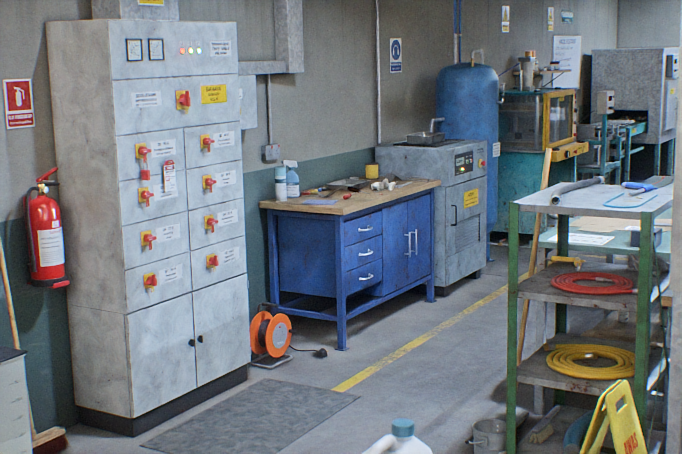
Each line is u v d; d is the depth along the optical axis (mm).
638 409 3484
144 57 4178
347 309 6415
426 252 6422
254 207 5621
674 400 2752
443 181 6507
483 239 7125
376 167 6490
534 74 8930
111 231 4172
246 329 5002
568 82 10486
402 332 5869
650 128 10652
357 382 5004
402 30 7052
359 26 6506
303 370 5211
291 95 5862
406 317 6194
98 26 4000
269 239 5683
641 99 10648
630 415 3204
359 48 6530
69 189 4264
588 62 11112
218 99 4646
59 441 4216
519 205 3593
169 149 4367
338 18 6263
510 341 3706
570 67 10504
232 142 4770
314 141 6130
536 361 3874
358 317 6218
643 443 3251
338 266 5456
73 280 4355
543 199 3676
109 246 4194
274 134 5738
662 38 11779
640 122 10829
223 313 4819
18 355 3650
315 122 6122
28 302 4211
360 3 6493
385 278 5938
